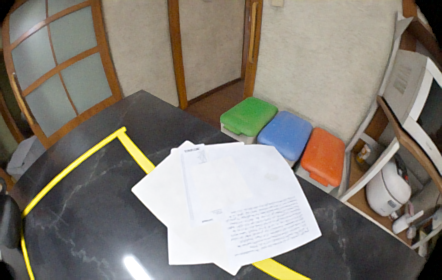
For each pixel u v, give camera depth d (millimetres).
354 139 652
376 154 583
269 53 821
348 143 731
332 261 177
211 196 312
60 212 233
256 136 832
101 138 450
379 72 384
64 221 219
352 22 353
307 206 283
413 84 130
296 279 171
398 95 238
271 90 973
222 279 189
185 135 456
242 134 808
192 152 405
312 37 576
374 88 453
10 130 588
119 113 563
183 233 253
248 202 301
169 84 1637
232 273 197
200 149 412
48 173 315
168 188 325
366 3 208
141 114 548
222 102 2106
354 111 615
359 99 558
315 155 635
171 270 198
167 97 1713
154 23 1077
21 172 452
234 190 322
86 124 519
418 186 268
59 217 222
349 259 165
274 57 815
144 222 264
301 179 337
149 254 216
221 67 2171
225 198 307
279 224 260
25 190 230
